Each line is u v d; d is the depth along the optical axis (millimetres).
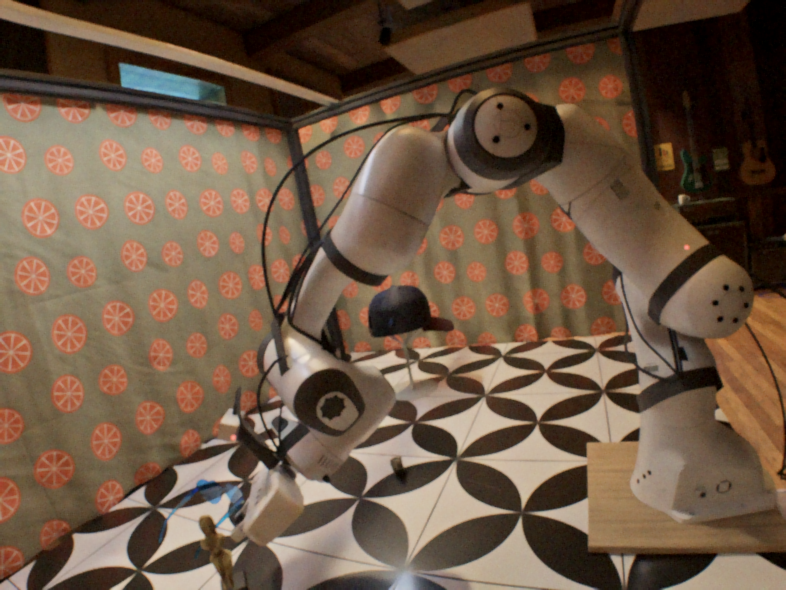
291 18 3058
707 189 4156
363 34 3779
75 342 843
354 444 591
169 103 1062
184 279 1138
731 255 3934
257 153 1478
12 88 675
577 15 3673
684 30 3901
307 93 1348
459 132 435
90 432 838
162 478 961
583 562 517
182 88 2821
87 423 835
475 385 1209
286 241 1612
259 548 669
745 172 3887
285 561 629
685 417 520
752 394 2161
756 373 2376
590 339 1383
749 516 484
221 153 1316
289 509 503
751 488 504
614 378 1056
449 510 694
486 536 613
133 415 946
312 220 1678
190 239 1182
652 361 550
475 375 1285
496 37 3250
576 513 616
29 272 746
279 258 1549
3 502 641
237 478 919
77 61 1915
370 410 584
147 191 1043
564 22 3738
